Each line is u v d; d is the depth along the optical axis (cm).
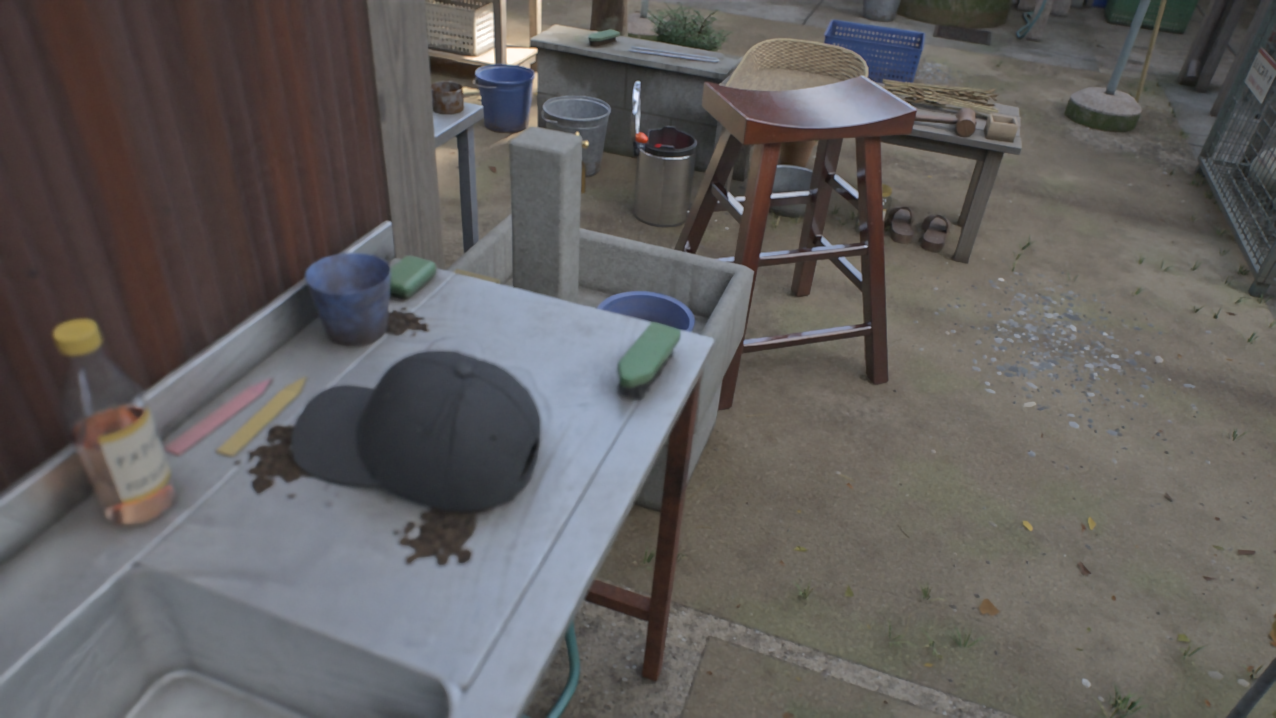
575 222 152.1
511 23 511.0
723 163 222.3
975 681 163.2
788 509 197.1
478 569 82.5
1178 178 381.3
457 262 187.0
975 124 272.7
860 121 204.3
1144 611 179.9
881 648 167.8
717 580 178.8
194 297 97.0
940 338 260.7
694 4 579.9
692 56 336.2
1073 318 275.3
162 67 85.7
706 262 195.2
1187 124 443.9
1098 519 201.4
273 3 98.0
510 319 118.0
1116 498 207.7
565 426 100.4
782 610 173.7
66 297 82.2
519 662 74.5
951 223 327.4
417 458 84.3
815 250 217.5
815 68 318.6
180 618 83.2
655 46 345.4
